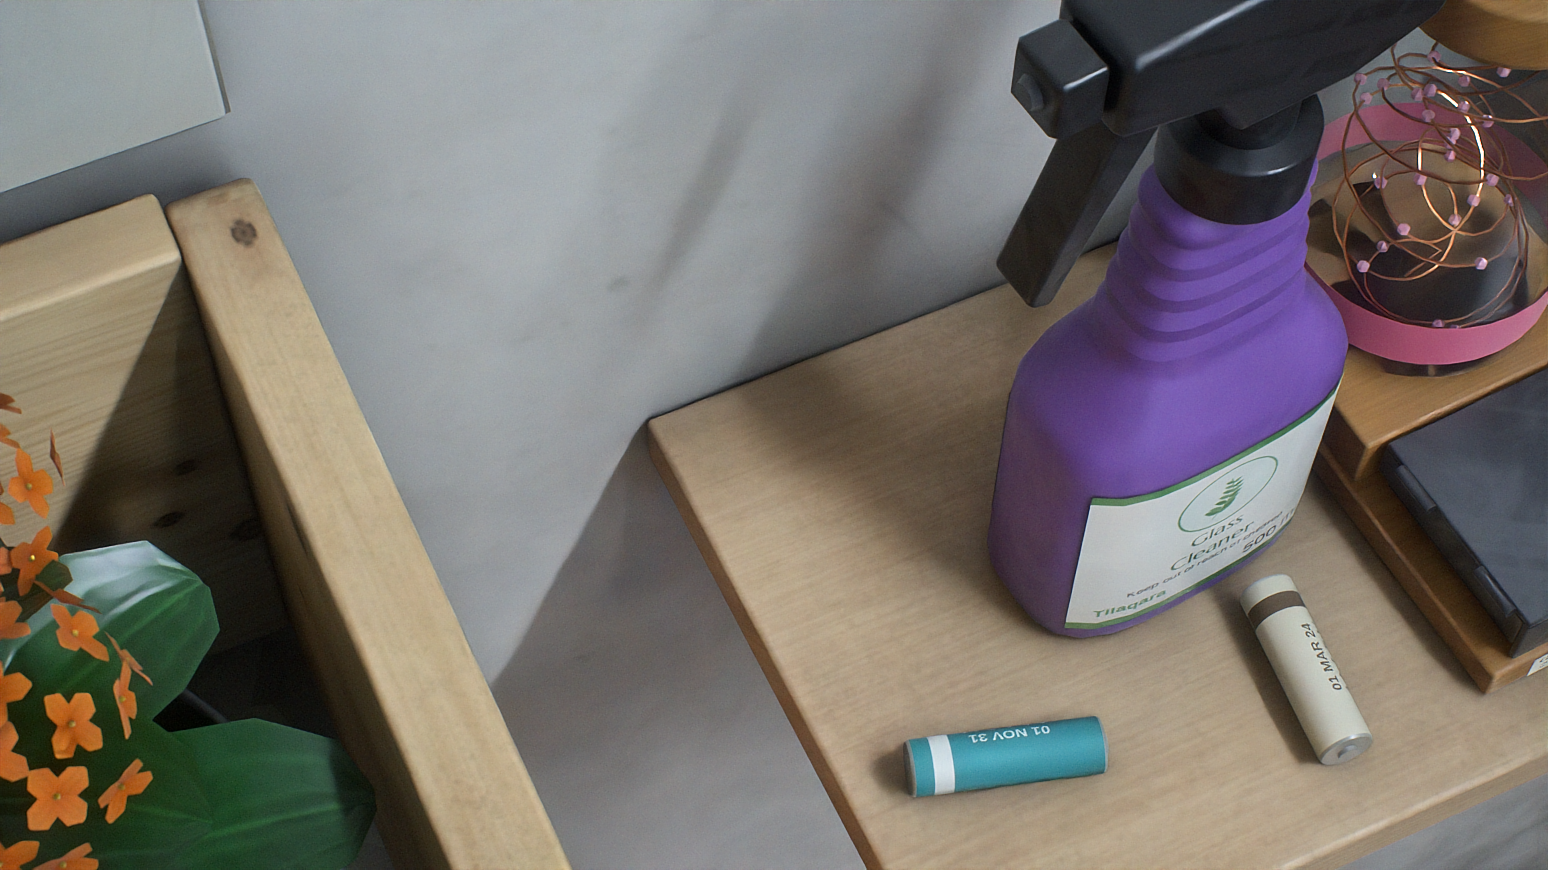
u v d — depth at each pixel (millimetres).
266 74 555
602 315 680
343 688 571
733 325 711
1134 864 657
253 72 553
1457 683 685
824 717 678
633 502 762
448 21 567
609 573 789
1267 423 630
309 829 500
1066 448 622
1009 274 562
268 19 543
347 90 570
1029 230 554
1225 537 670
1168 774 670
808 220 687
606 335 688
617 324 686
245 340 533
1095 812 664
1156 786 668
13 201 552
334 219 603
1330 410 662
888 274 725
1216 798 667
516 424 703
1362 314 680
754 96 635
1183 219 569
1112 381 611
